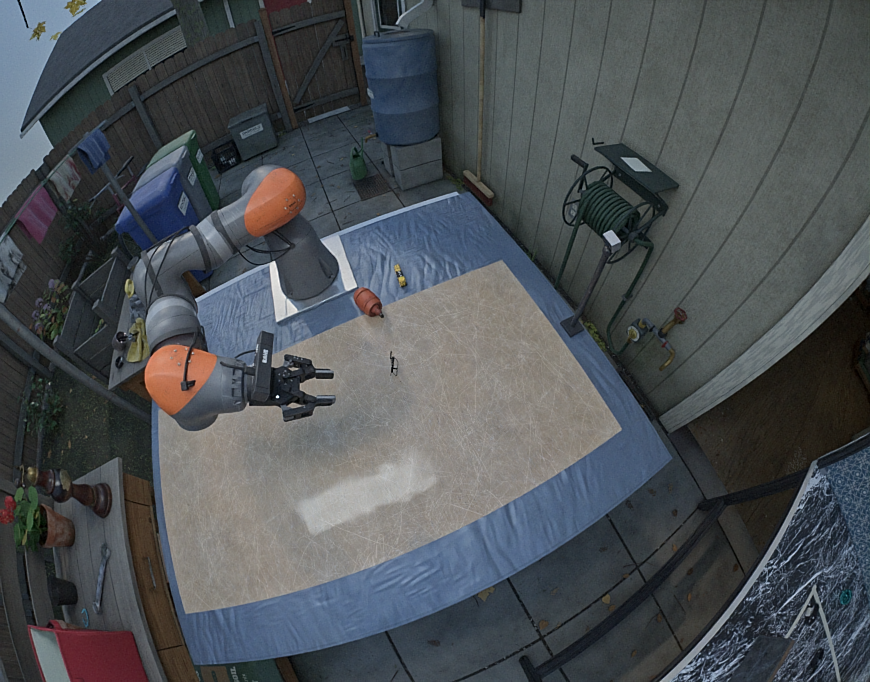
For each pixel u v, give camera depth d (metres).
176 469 0.764
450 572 0.647
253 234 0.768
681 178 0.923
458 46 1.712
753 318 0.839
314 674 0.926
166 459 0.779
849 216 0.366
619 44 0.824
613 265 1.492
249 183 0.745
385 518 0.719
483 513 0.718
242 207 0.711
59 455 1.366
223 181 3.151
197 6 2.124
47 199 0.667
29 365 1.460
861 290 1.778
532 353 0.941
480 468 0.777
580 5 0.838
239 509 0.717
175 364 0.433
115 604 0.402
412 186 2.642
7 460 0.874
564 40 1.031
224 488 0.746
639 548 1.185
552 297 1.048
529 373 0.908
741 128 0.602
